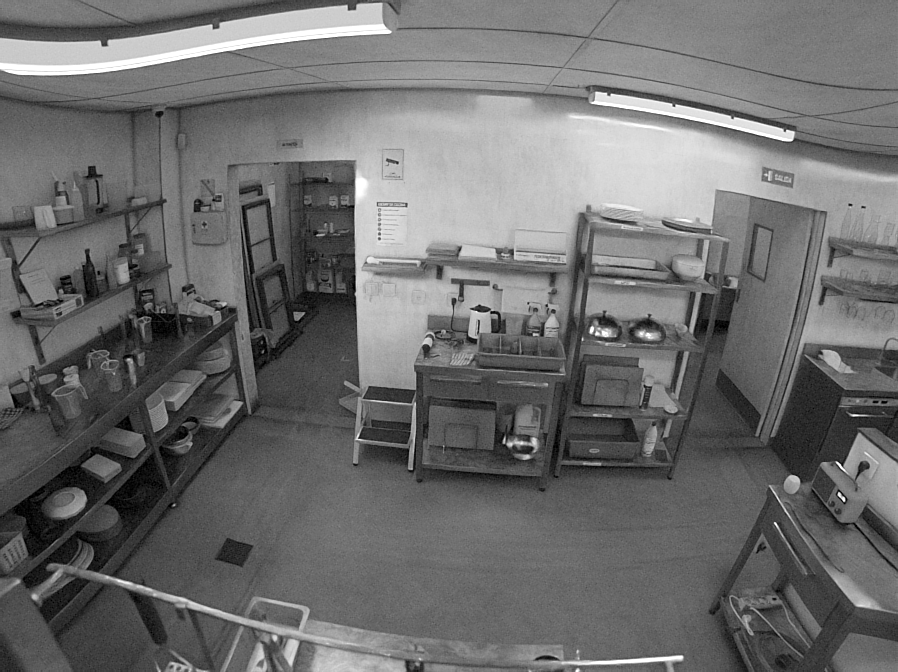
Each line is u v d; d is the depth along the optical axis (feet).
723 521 9.087
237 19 3.109
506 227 10.346
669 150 9.389
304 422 12.573
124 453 7.667
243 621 1.606
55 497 6.263
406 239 10.623
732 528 8.837
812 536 4.778
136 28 3.166
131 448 7.660
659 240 10.110
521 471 10.233
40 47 3.261
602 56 4.915
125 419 8.892
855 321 10.175
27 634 1.532
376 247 10.748
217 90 7.853
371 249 10.774
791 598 6.251
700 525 9.057
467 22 3.967
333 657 3.585
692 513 9.452
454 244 10.577
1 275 6.211
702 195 9.642
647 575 7.886
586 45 4.437
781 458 11.021
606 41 4.113
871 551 4.533
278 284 17.103
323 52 5.337
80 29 3.206
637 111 9.175
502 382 9.415
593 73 6.164
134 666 5.479
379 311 11.280
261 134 10.007
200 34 3.158
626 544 8.730
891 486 4.791
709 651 6.096
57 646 1.642
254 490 9.794
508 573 8.121
